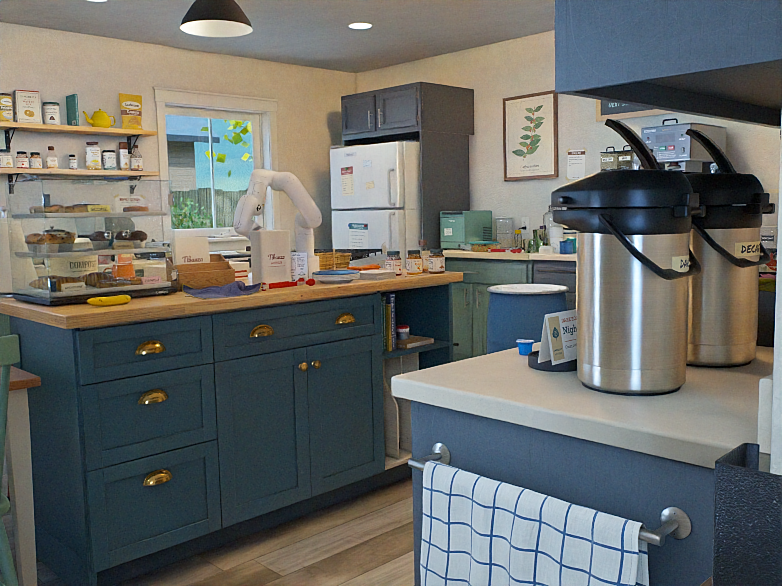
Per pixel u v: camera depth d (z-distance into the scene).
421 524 1.347
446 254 5.391
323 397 2.977
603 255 1.161
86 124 5.165
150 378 2.454
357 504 3.142
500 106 5.696
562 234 4.893
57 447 2.485
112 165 5.165
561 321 1.338
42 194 2.414
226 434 2.667
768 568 0.687
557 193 1.244
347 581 2.490
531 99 5.470
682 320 1.170
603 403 1.130
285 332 2.829
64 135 5.068
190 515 2.596
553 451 1.129
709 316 1.341
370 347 3.126
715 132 4.341
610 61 0.999
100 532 2.369
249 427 2.743
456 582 1.196
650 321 1.146
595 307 1.181
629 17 0.975
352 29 5.157
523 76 5.524
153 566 2.595
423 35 5.380
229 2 2.970
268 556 2.684
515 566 1.087
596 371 1.191
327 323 2.968
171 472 2.536
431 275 3.341
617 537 0.975
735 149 4.498
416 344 3.392
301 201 3.223
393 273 3.229
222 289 2.723
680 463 0.987
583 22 1.022
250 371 2.722
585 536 1.013
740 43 0.880
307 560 2.646
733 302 1.334
